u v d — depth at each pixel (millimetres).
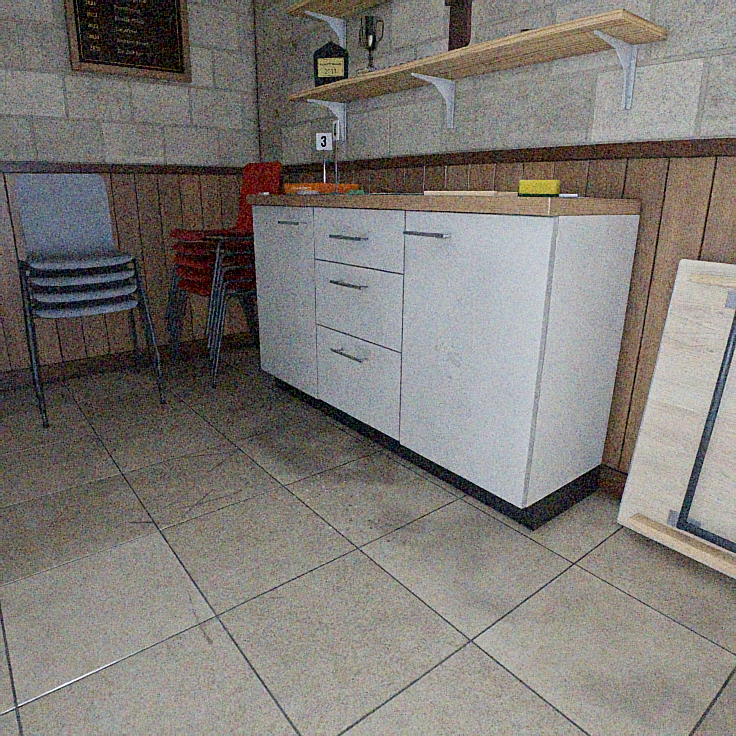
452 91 1848
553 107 1568
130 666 1028
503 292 1315
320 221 1889
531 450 1356
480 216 1326
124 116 2532
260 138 2976
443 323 1501
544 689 988
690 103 1276
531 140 1649
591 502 1613
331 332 1969
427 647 1087
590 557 1363
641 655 1060
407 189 2116
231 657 1056
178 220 2815
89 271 2292
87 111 2428
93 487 1671
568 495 1554
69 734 885
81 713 924
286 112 2716
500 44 1400
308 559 1355
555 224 1176
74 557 1342
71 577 1270
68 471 1766
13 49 2188
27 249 2260
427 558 1362
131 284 2239
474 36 1735
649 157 1378
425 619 1161
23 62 2225
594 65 1445
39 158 2356
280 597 1223
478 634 1122
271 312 2320
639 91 1366
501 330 1343
